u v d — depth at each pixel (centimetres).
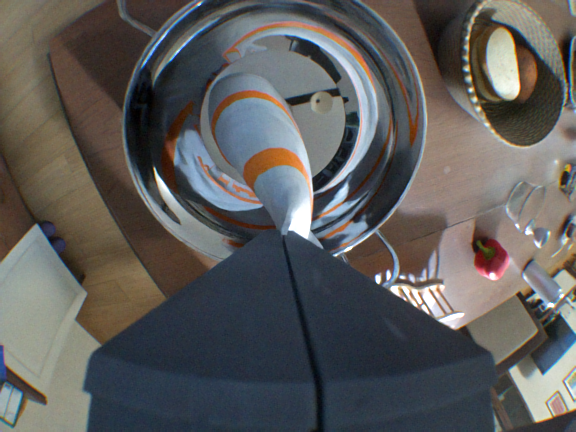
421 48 22.4
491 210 37.0
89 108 21.3
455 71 19.2
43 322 76.8
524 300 74.2
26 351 59.7
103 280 127.8
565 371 142.7
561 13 14.5
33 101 69.5
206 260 34.1
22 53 54.3
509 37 16.3
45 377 63.6
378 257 38.0
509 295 58.2
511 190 35.3
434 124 27.7
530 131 23.1
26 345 61.1
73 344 125.4
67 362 112.4
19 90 63.5
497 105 25.9
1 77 54.9
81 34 16.4
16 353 53.7
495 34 16.4
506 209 37.6
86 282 127.2
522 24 15.6
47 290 86.3
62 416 83.3
